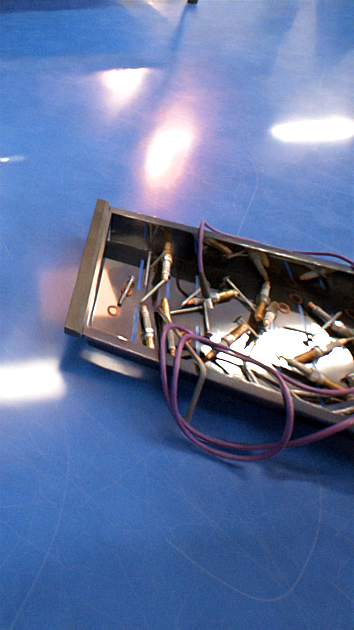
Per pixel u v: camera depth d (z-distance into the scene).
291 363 0.464
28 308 0.542
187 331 0.484
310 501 0.379
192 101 0.943
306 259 0.521
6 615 0.329
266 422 0.431
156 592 0.337
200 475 0.397
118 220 0.600
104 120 0.891
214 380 0.410
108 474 0.399
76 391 0.460
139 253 0.606
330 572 0.343
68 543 0.361
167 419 0.435
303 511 0.374
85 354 0.492
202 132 0.846
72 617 0.327
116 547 0.358
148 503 0.381
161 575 0.344
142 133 0.849
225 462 0.404
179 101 0.945
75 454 0.413
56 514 0.377
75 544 0.361
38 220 0.665
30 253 0.613
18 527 0.370
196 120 0.881
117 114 0.908
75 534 0.366
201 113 0.902
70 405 0.448
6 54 1.173
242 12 1.389
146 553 0.355
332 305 0.532
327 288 0.529
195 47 1.176
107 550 0.357
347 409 0.430
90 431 0.428
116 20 1.362
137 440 0.421
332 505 0.377
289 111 0.899
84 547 0.359
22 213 0.678
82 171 0.758
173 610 0.328
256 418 0.434
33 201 0.700
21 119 0.903
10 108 0.941
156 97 0.962
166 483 0.393
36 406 0.449
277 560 0.349
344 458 0.404
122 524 0.370
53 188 0.724
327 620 0.322
